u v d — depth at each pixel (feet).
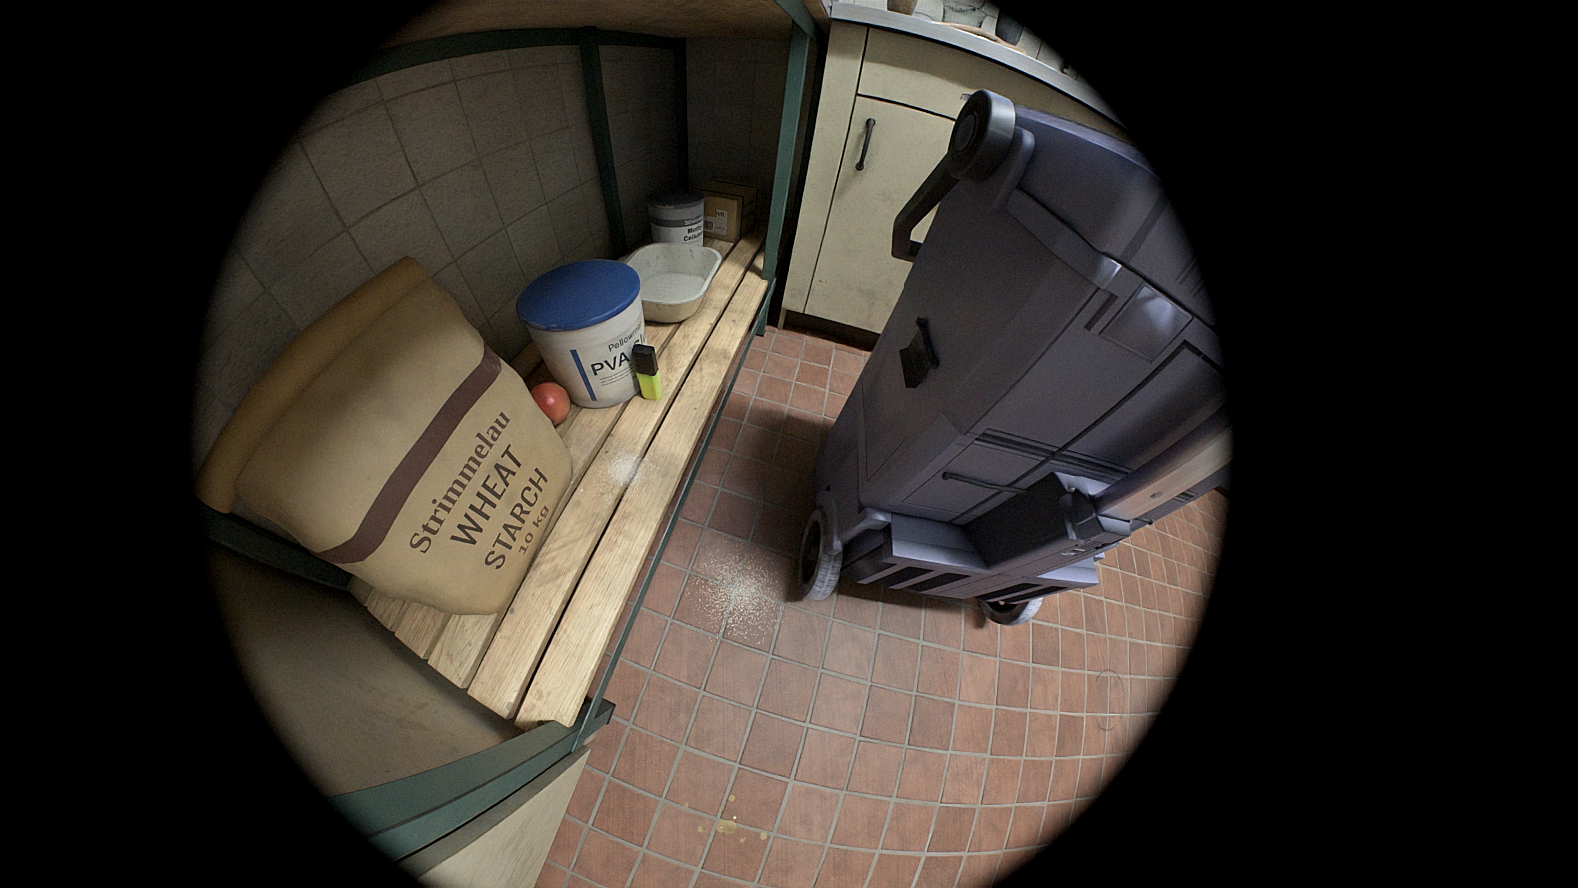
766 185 3.820
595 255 3.081
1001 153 0.509
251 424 0.459
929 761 1.476
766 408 3.003
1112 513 0.722
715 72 2.828
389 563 0.767
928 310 1.053
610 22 1.510
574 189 2.453
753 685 1.799
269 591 0.806
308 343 0.575
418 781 0.433
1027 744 1.421
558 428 1.997
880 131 1.786
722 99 3.077
